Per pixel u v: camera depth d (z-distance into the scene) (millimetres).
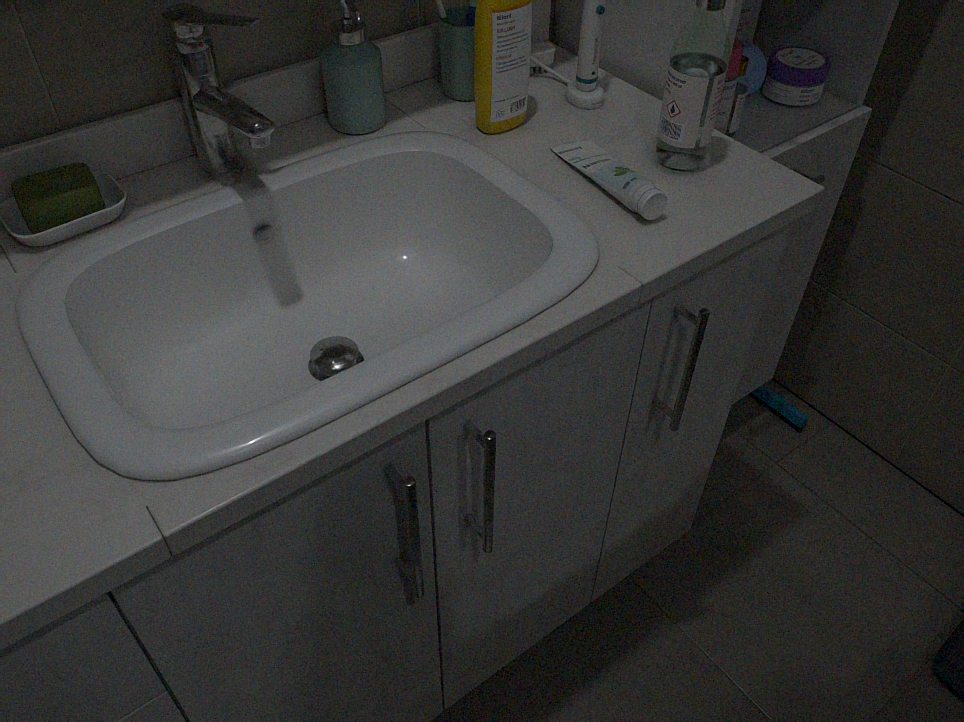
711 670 1432
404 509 839
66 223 855
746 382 1676
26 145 877
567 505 1084
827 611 1514
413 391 721
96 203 875
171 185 951
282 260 984
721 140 1035
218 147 937
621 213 919
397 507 829
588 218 911
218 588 724
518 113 1035
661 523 1362
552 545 1132
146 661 722
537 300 793
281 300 996
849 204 1575
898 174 1471
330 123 1044
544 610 1261
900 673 1431
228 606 749
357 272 1040
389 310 1004
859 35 1265
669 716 1374
